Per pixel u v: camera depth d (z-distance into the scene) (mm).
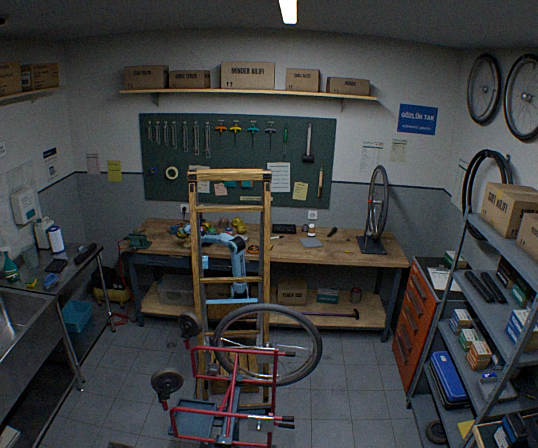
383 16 1808
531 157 1887
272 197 3398
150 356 3020
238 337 3075
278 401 2653
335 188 3356
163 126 3117
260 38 2869
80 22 1976
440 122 3051
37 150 2769
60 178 3166
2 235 2381
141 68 2781
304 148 3201
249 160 3271
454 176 3050
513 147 2093
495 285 1852
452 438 1756
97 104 3143
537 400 1505
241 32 2855
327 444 2291
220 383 2444
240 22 2456
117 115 3180
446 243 3169
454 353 1927
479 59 2348
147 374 2823
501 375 1386
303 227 3379
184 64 2980
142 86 2841
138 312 3306
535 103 1803
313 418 2506
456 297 2262
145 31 2860
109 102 3133
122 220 3603
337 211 3444
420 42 2790
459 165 2945
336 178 3318
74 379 2445
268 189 2070
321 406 2613
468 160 2775
